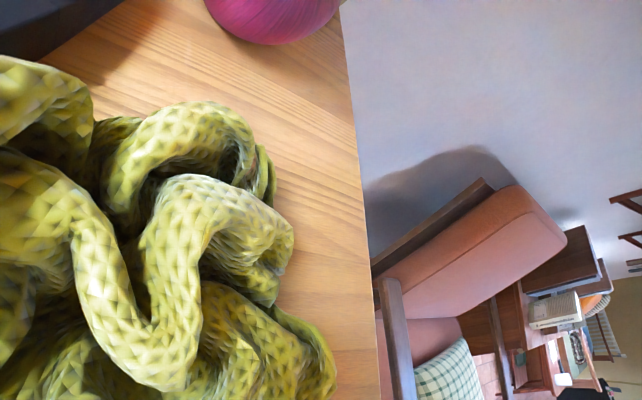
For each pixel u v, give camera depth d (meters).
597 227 1.485
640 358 3.460
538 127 0.710
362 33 0.483
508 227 0.700
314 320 0.161
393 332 0.741
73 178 0.082
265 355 0.108
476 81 0.580
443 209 0.776
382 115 0.668
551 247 0.954
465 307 1.138
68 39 0.113
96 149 0.092
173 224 0.080
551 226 0.826
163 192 0.094
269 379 0.107
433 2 0.429
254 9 0.146
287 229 0.127
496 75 0.564
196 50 0.162
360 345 0.177
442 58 0.531
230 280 0.120
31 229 0.056
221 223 0.087
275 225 0.117
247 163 0.124
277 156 0.180
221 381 0.102
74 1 0.100
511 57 0.521
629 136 0.748
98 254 0.066
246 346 0.099
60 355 0.077
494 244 0.742
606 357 3.449
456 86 0.594
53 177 0.063
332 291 0.176
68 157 0.078
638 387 3.429
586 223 1.405
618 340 3.607
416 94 0.614
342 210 0.203
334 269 0.182
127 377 0.092
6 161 0.059
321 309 0.167
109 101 0.120
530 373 2.517
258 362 0.101
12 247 0.055
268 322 0.110
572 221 1.356
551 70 0.543
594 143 0.773
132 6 0.140
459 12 0.443
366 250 0.206
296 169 0.187
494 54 0.517
